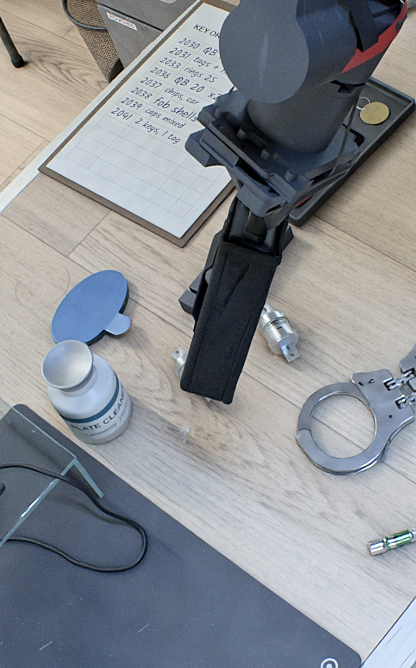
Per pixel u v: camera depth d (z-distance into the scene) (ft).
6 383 4.004
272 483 3.580
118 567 3.534
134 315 4.016
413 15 4.421
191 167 4.265
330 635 3.284
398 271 3.851
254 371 3.793
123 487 3.686
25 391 3.968
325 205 4.056
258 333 3.861
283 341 3.732
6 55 8.928
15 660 3.472
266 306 3.839
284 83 2.032
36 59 8.813
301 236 4.014
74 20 7.501
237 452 3.662
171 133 4.374
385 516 3.437
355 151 2.493
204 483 3.636
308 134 2.334
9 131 8.479
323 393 3.664
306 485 3.550
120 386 3.715
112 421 3.711
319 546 3.440
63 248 4.241
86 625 3.478
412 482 3.470
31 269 4.228
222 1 4.693
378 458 3.509
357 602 3.324
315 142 2.357
